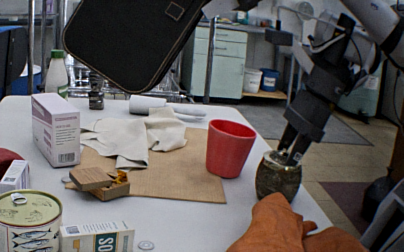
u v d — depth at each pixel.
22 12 5.035
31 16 1.713
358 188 2.733
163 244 0.637
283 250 0.503
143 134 1.009
